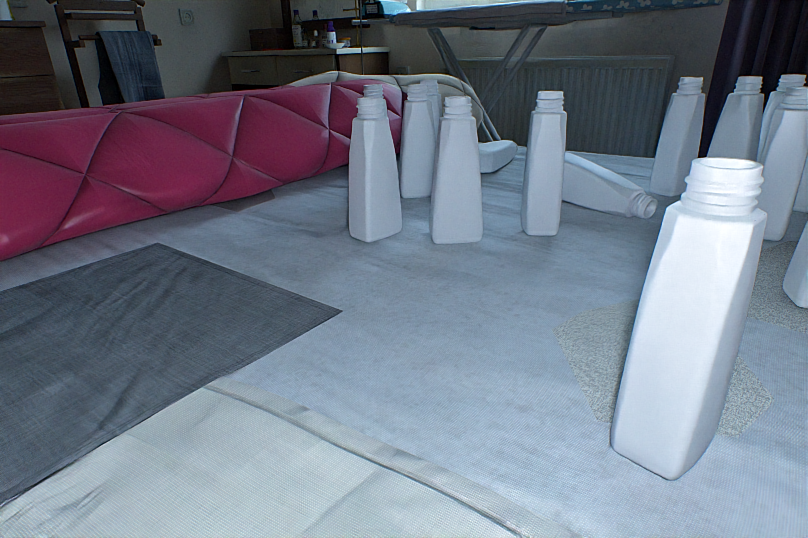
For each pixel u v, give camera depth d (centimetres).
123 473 25.8
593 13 171.6
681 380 22.6
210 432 28.3
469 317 40.0
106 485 25.2
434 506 23.3
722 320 21.2
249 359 35.3
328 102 84.9
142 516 23.4
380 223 55.3
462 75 218.2
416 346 36.4
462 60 250.3
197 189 63.5
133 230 62.1
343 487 24.5
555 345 36.0
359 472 25.3
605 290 43.6
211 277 48.2
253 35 316.8
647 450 24.5
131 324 40.4
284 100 79.6
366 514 23.0
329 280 47.1
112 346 37.4
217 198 66.3
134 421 29.5
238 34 323.3
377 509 23.3
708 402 23.0
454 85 104.1
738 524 22.5
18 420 30.1
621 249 51.9
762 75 180.0
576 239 54.9
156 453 27.0
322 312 41.2
